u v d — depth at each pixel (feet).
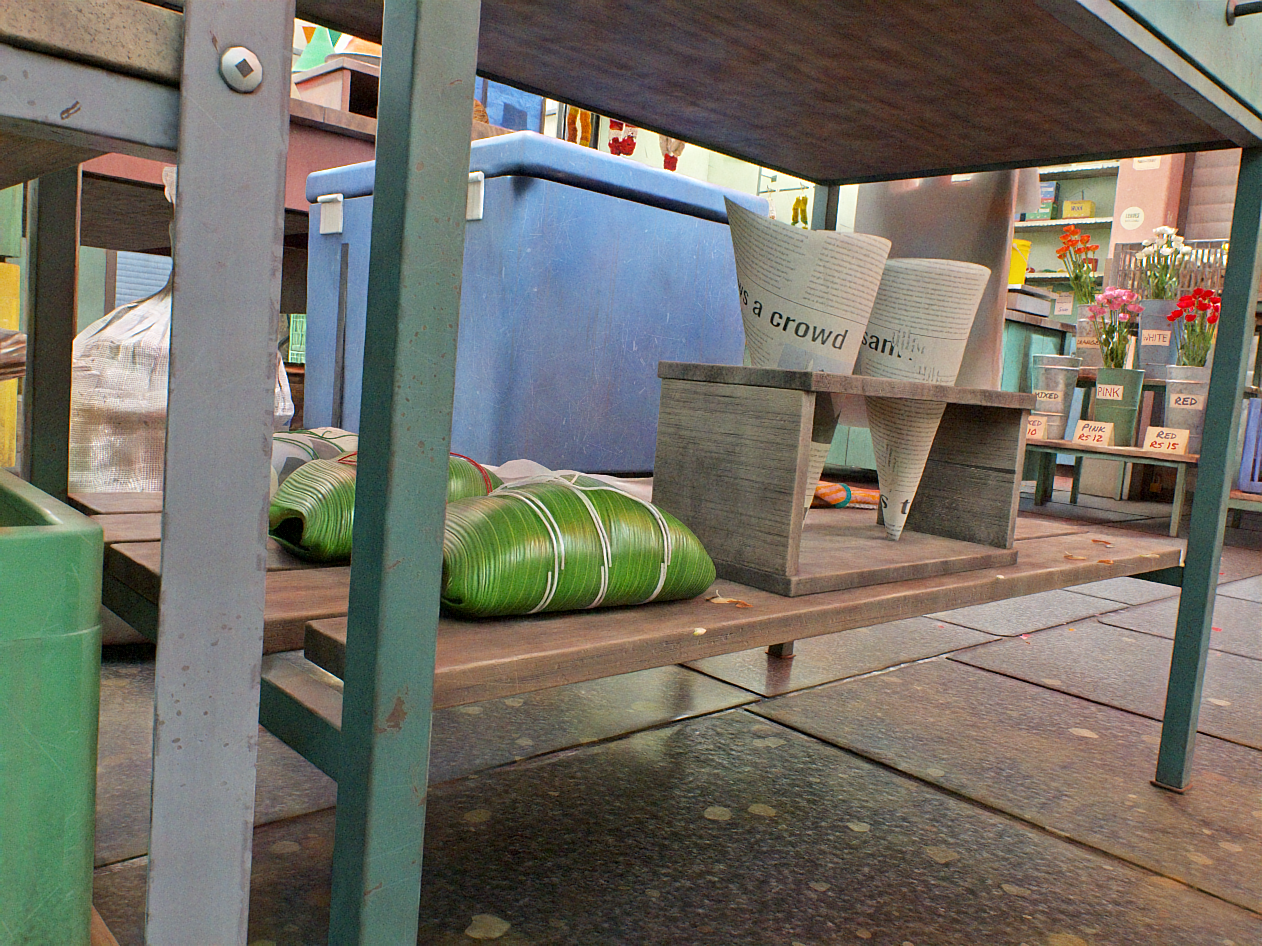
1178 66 2.505
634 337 4.040
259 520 0.966
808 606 1.886
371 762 1.164
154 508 2.340
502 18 2.597
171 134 0.894
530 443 3.758
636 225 3.961
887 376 2.450
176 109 0.894
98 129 0.854
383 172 1.138
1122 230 14.335
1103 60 2.529
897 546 2.472
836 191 4.272
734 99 3.158
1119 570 2.881
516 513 1.590
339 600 1.631
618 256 3.921
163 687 0.924
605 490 1.710
